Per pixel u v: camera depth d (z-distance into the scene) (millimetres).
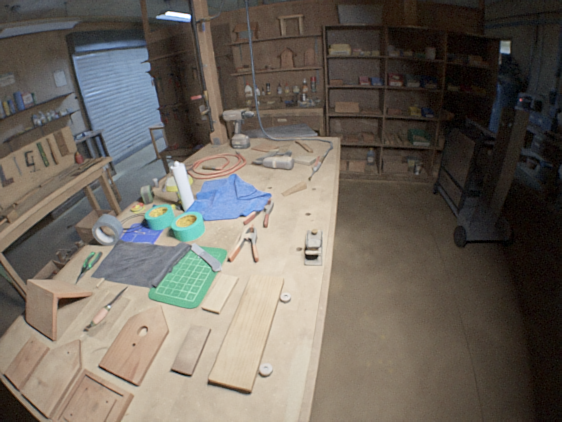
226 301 619
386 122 2887
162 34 2742
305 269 699
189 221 910
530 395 805
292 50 2647
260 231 862
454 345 1192
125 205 2966
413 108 2505
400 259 1837
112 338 524
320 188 1081
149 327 544
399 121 2840
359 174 2904
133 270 731
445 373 1069
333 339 1360
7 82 2125
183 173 916
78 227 1929
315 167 1206
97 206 2204
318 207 958
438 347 1206
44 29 1969
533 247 1698
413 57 2208
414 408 955
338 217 2373
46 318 508
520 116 1332
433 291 1543
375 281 1690
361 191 2748
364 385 1106
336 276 1770
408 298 1530
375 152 3135
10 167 1327
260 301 595
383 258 1868
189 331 536
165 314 592
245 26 2425
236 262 744
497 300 1370
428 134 2550
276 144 1630
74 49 2969
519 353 1026
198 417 380
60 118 3187
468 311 1357
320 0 2253
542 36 2190
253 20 2510
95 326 551
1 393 875
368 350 1272
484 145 1660
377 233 2125
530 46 2556
